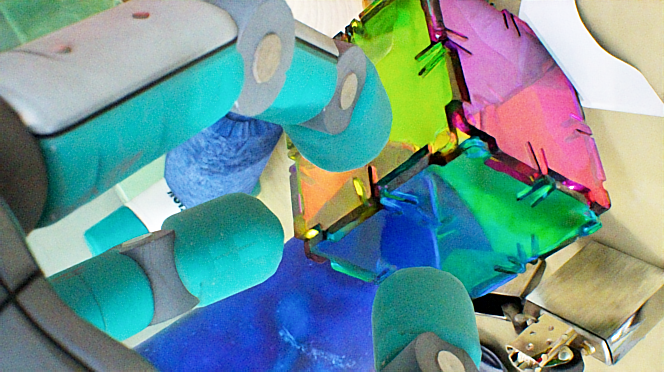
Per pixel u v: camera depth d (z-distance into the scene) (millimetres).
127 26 123
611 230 329
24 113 104
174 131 124
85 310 185
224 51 131
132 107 115
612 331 303
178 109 123
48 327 87
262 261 207
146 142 119
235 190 533
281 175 569
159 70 119
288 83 151
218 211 207
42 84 107
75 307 185
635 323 307
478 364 190
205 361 367
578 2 275
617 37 271
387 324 190
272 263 209
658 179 293
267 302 382
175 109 123
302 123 173
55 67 111
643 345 356
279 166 563
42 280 93
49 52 114
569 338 310
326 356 379
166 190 586
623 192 311
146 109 118
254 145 461
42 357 84
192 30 127
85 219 668
